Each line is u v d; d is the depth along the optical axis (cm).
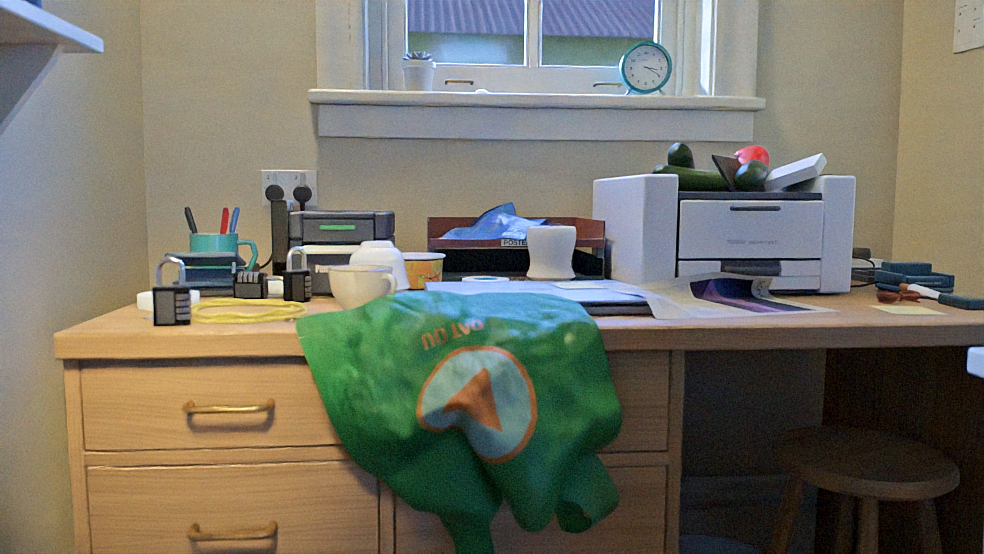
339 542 90.4
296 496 89.3
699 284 115.0
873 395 148.6
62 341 82.8
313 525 89.9
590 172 159.1
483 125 154.5
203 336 84.3
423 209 156.6
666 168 130.1
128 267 141.7
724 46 157.5
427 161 155.6
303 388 88.0
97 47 96.6
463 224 153.4
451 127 153.9
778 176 121.7
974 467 120.5
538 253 123.1
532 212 158.8
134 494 87.4
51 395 111.1
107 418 86.2
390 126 152.7
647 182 113.2
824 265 117.3
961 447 123.5
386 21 160.6
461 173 156.5
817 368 168.8
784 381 168.4
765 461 170.1
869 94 163.1
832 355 163.7
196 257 110.9
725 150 161.4
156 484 87.5
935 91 152.2
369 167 154.6
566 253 123.0
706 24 160.5
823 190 116.3
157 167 150.6
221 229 123.4
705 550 126.5
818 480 115.3
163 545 88.4
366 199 155.2
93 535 87.5
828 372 165.4
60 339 82.8
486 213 147.9
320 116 151.2
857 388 154.2
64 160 115.6
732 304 107.4
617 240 128.4
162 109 149.5
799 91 161.6
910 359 137.1
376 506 90.4
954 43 145.8
